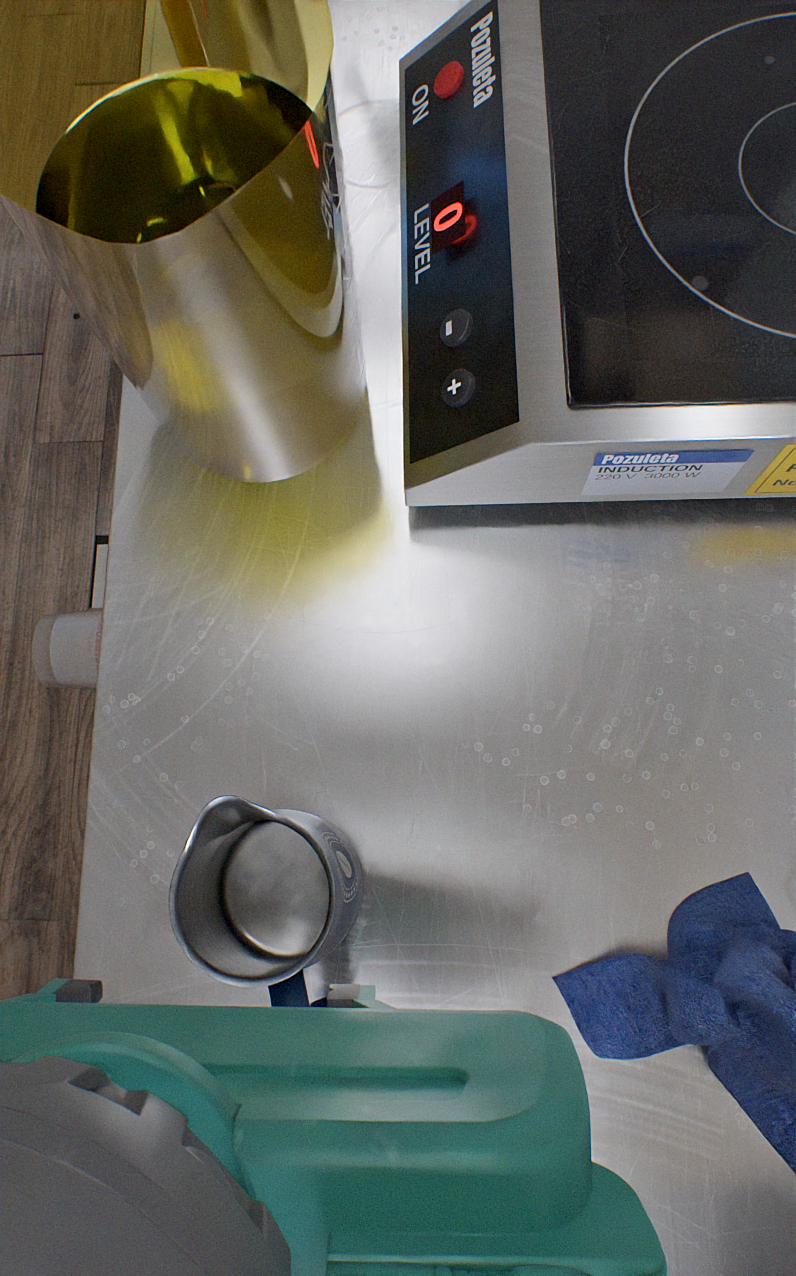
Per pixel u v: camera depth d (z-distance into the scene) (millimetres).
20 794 1320
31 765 1330
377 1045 190
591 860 484
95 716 523
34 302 1549
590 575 527
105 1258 76
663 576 525
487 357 470
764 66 487
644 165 474
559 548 533
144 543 550
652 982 445
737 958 416
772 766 492
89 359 1511
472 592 529
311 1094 171
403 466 501
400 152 558
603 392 440
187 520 552
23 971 1252
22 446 1475
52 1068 108
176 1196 92
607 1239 143
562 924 477
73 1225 77
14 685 1365
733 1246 433
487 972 472
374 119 626
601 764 498
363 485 551
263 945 481
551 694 510
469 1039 194
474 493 502
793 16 495
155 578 543
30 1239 73
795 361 438
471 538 538
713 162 472
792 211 461
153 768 512
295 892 487
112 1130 96
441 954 476
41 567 1414
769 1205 436
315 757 508
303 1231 143
